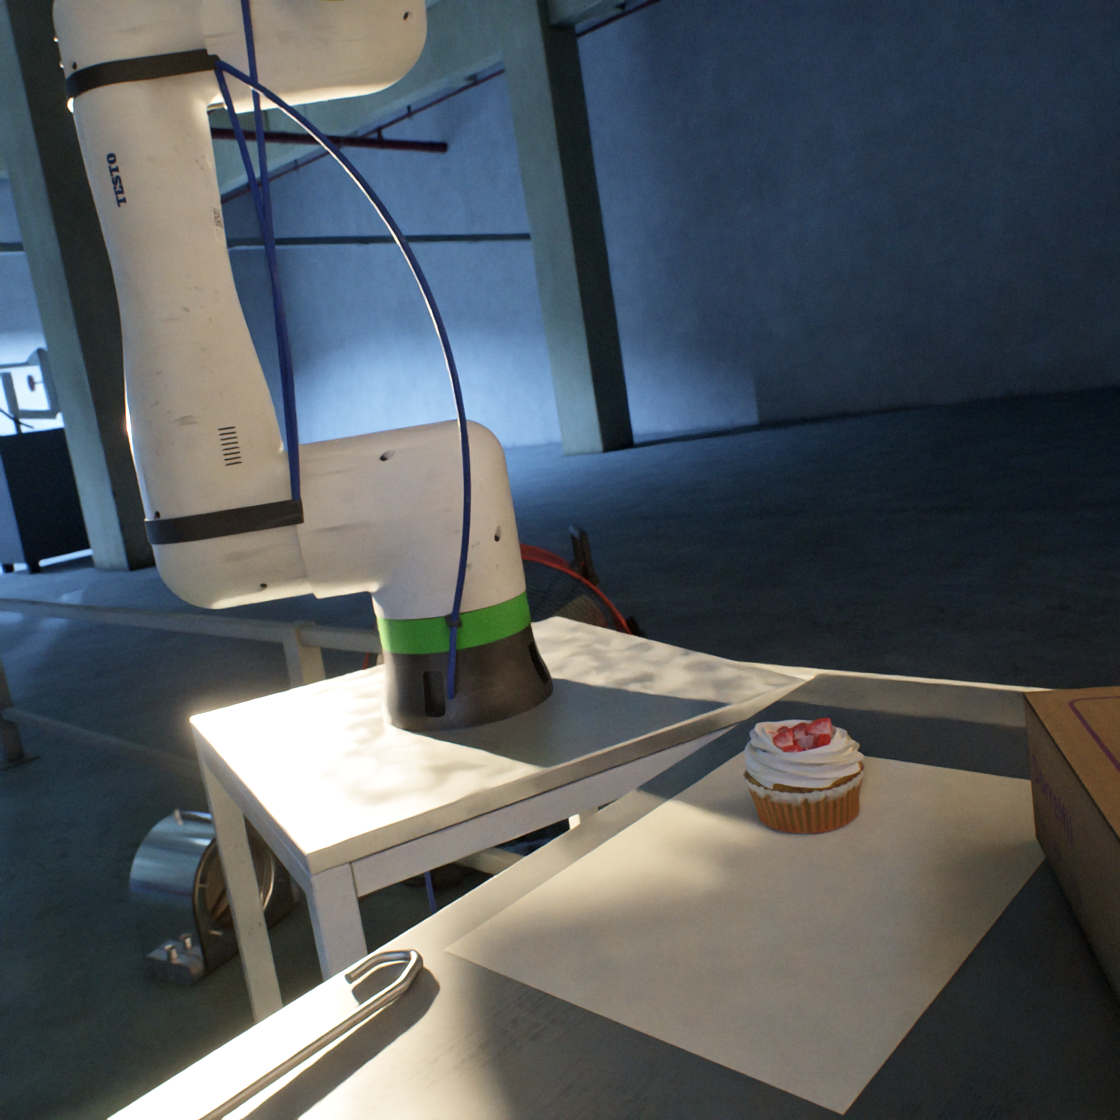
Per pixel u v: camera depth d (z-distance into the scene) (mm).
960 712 708
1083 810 412
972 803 574
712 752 708
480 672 871
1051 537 4919
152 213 819
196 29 802
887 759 650
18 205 9366
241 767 859
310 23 794
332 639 2249
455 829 717
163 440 834
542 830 2529
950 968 433
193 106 834
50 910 2623
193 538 842
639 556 6132
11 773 3841
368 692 1023
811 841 560
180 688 4723
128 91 802
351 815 719
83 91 807
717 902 514
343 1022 454
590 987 460
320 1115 405
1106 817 380
